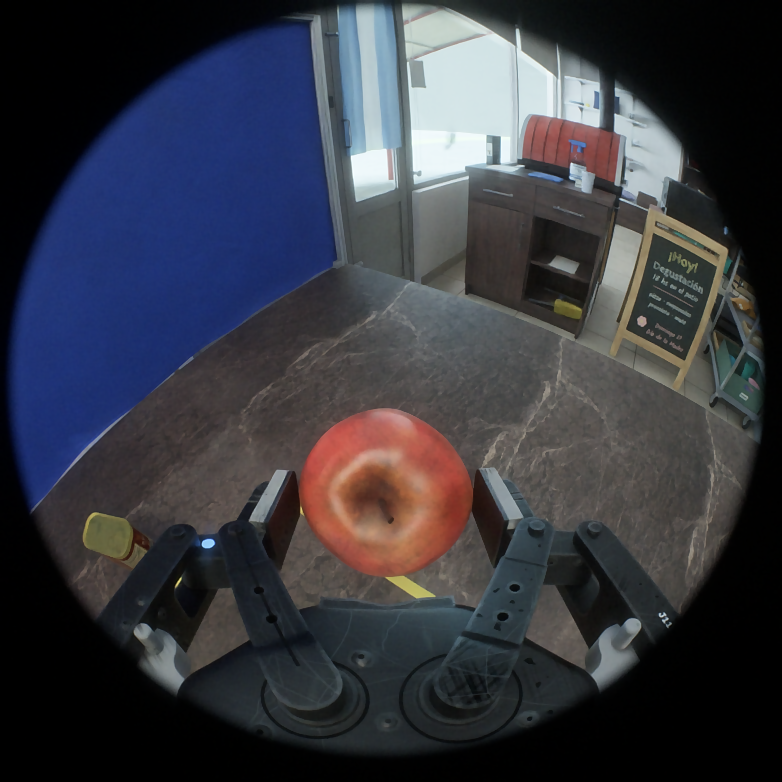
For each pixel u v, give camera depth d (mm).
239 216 606
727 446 378
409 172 1669
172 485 434
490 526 106
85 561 314
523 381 546
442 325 667
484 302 2043
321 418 519
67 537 337
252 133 514
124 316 483
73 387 429
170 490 428
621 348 1674
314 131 623
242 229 628
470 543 364
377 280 816
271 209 655
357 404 535
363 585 336
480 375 562
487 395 530
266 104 495
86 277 384
